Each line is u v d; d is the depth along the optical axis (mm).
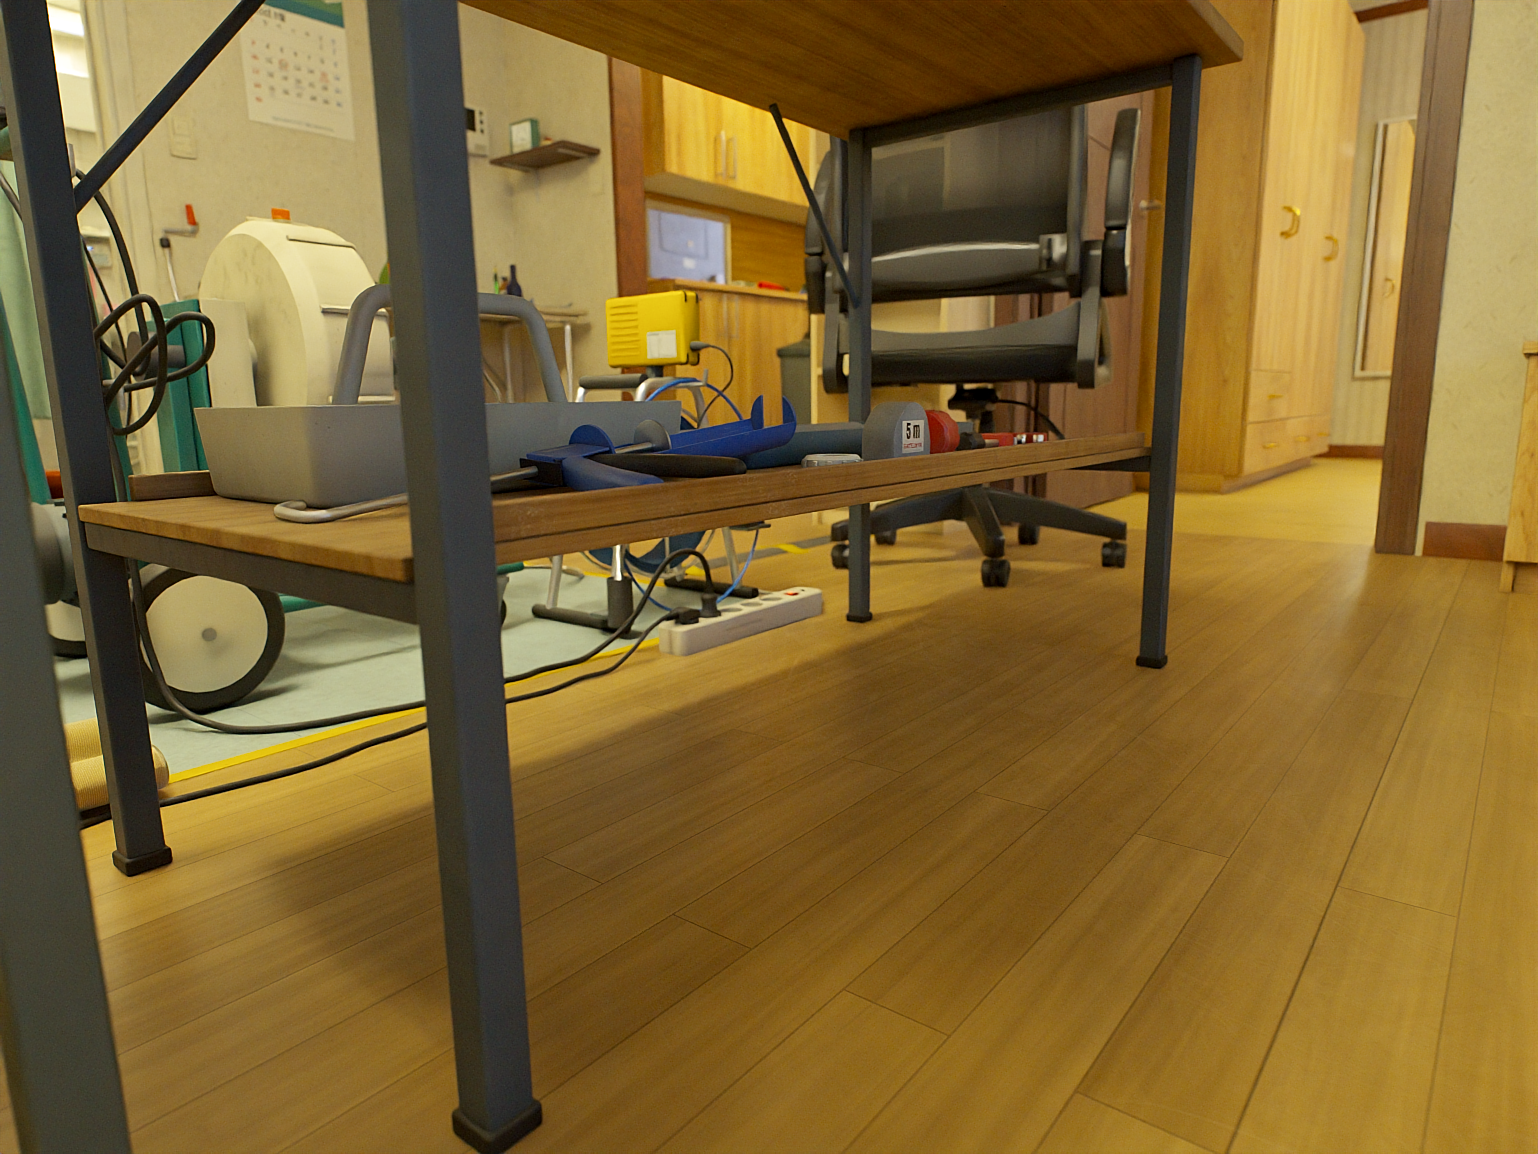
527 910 708
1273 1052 542
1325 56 3876
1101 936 662
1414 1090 511
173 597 1131
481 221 3801
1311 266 4086
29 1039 324
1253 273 3386
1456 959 628
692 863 776
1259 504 3209
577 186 3660
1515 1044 546
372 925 691
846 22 1051
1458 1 1966
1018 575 2004
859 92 1292
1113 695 1192
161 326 993
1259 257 3366
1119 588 1852
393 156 398
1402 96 4913
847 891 728
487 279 3849
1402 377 2122
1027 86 1278
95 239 4574
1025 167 1794
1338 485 3815
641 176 3603
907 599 1782
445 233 404
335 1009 595
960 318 2565
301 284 1290
